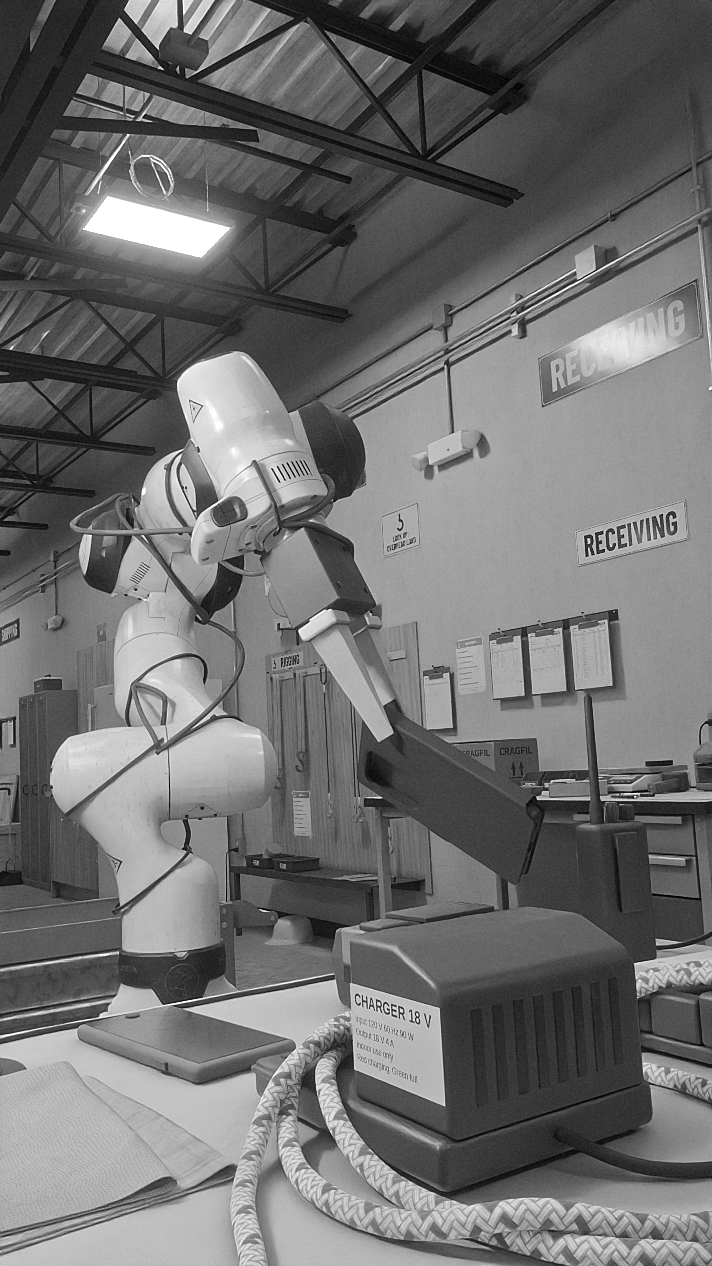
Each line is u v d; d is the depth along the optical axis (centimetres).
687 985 60.4
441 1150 43.3
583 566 454.9
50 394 859.6
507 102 489.1
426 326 549.8
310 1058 52.4
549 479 473.6
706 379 402.0
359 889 534.1
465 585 522.8
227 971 223.8
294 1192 44.9
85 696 907.4
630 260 435.3
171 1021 71.3
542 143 481.2
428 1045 44.6
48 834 944.1
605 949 50.1
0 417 914.9
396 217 578.9
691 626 406.0
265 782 118.1
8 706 1235.8
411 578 561.4
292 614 87.5
